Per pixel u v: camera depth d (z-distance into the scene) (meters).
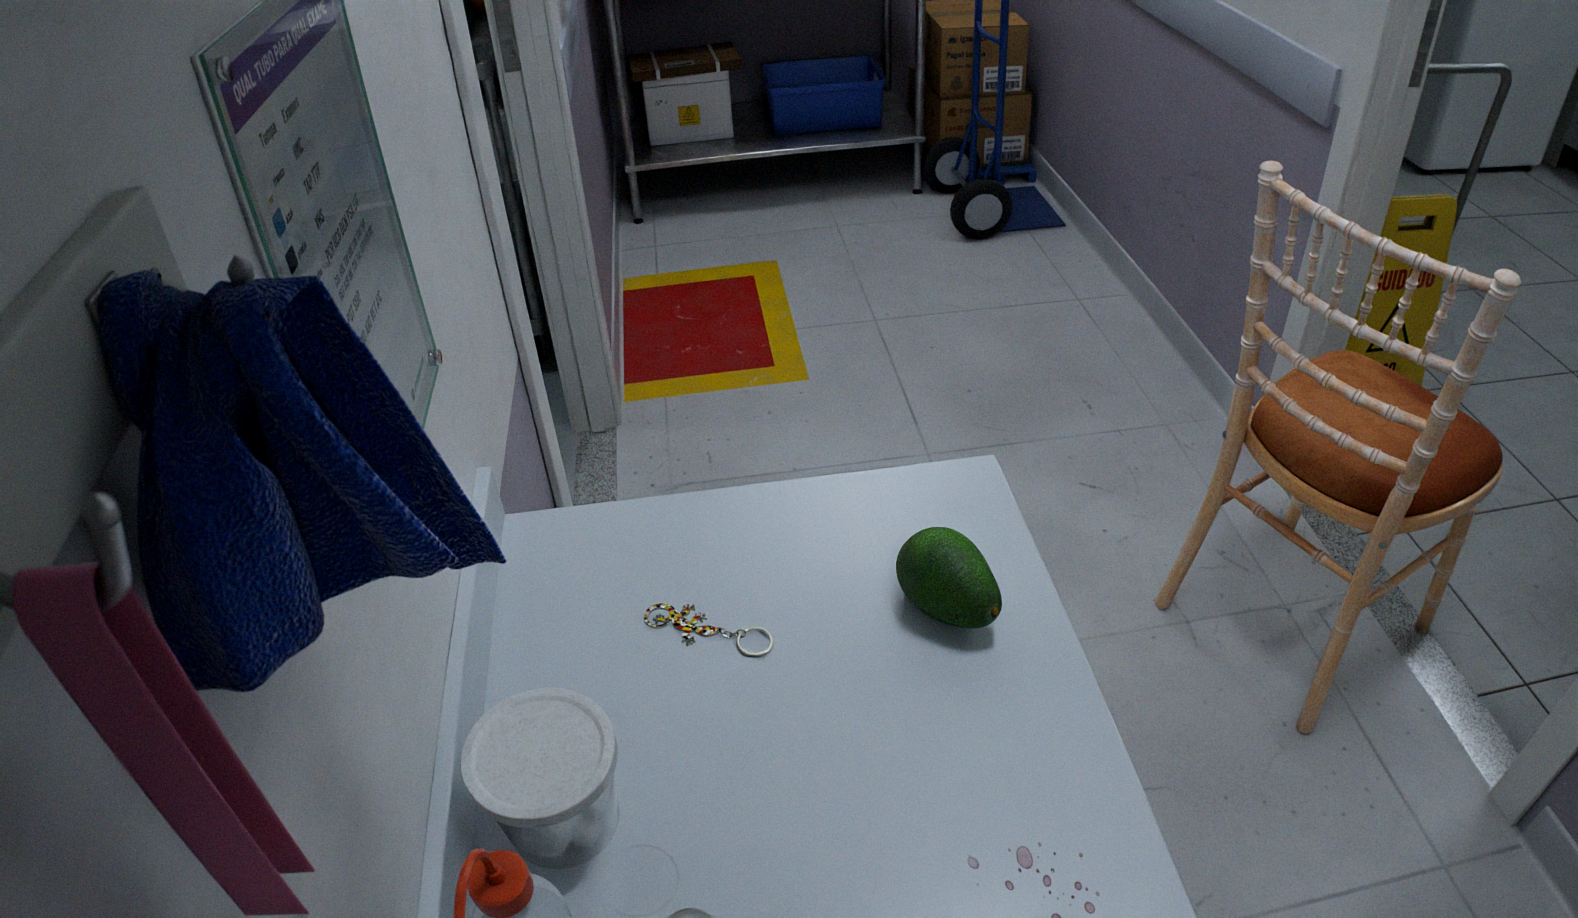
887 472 0.971
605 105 3.414
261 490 0.303
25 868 0.252
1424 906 1.380
